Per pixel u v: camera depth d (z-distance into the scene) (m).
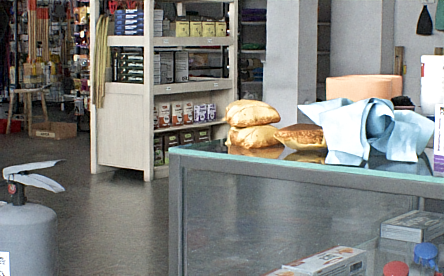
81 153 7.620
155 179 6.324
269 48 7.621
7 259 2.221
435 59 1.655
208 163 1.318
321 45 9.604
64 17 10.038
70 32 9.801
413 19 8.925
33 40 9.368
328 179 1.197
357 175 1.169
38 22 9.445
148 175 6.229
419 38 8.905
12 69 9.554
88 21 8.844
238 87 7.556
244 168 1.280
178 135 6.851
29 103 8.808
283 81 7.566
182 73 7.187
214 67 8.888
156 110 6.347
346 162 1.193
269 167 1.253
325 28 9.554
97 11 6.427
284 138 1.307
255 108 1.393
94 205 5.363
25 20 11.861
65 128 8.625
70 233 4.614
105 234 4.602
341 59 9.114
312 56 7.662
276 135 1.310
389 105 1.240
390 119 1.276
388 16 8.928
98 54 6.335
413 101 9.009
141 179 6.319
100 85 6.353
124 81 6.368
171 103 6.749
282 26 7.521
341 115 1.286
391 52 9.049
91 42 6.449
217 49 10.017
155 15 6.287
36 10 9.325
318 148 1.325
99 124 6.504
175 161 1.356
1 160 7.165
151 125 6.202
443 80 1.660
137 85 6.231
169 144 6.498
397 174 1.133
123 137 6.370
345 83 1.495
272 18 7.574
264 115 1.396
